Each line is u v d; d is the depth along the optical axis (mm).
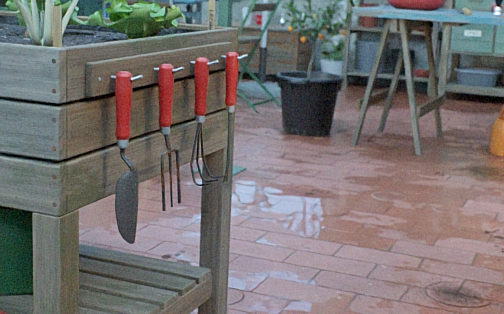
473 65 7022
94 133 1556
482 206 3607
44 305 1535
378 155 4520
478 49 6438
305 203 3531
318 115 4910
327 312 2416
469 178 4098
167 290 2023
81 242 2918
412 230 3227
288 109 4948
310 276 2694
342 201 3585
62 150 1468
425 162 4404
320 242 3034
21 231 1922
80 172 1529
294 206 3479
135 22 1939
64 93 1453
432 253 2969
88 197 1563
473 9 6428
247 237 3053
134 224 1590
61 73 1438
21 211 1937
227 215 2181
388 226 3262
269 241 3019
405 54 4511
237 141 4715
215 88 2018
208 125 2008
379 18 7257
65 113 1463
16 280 1937
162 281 2079
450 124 5569
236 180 3858
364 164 4295
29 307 1887
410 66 4532
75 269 1552
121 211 1561
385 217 3381
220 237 2160
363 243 3045
